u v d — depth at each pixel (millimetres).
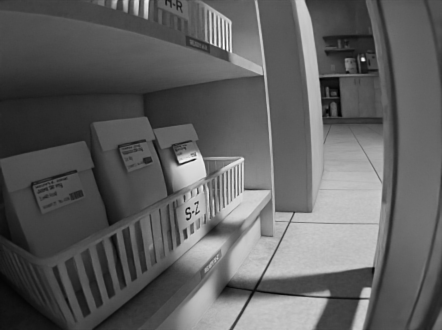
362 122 4509
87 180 289
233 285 441
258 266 494
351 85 4375
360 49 4634
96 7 160
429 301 62
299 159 712
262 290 417
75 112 490
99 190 317
